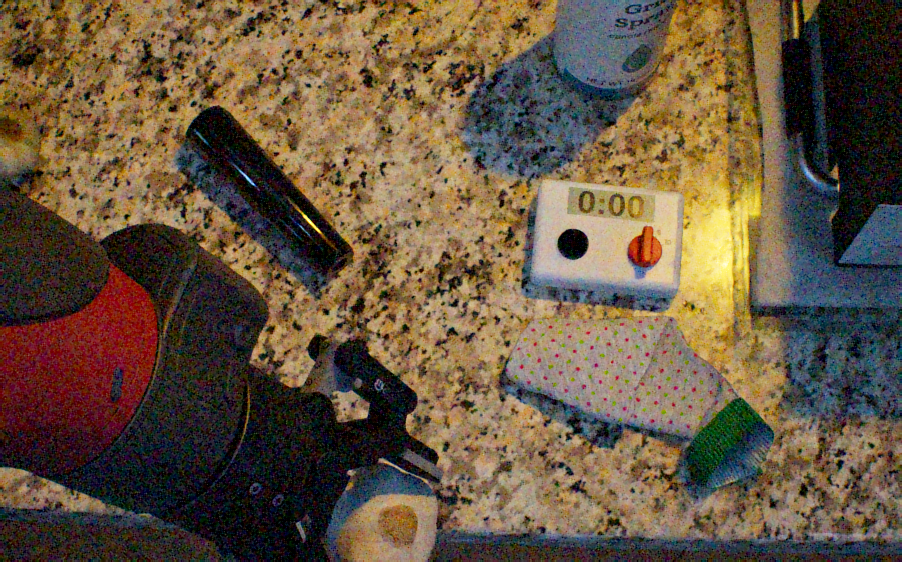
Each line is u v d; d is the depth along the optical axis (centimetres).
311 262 78.4
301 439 56.6
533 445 76.4
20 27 85.8
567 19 76.6
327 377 61.5
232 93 83.8
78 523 79.2
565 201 78.8
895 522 74.3
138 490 51.4
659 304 78.8
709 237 80.0
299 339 78.7
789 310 78.4
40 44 85.4
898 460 75.5
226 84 84.0
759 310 78.5
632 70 79.2
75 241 47.2
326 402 60.9
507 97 83.2
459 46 84.4
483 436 76.6
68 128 83.4
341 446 61.2
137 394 48.7
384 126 82.8
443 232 80.5
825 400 76.7
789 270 78.1
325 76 84.0
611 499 75.3
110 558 99.5
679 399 75.7
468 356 78.1
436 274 79.7
